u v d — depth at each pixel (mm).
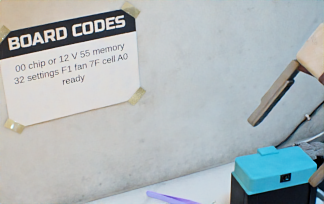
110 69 931
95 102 940
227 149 1093
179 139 1038
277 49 1061
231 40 1011
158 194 999
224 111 1059
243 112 1078
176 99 1006
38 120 909
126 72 945
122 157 1001
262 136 1119
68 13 870
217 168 1087
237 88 1053
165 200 996
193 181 1051
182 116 1024
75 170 971
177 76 991
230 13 991
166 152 1036
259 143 1122
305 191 925
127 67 942
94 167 985
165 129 1018
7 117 887
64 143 945
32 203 958
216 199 998
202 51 994
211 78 1021
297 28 1064
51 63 885
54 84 899
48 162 944
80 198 994
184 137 1041
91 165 981
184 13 954
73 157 961
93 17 887
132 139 997
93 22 890
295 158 934
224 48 1011
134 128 991
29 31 852
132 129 990
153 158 1029
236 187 939
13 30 841
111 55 923
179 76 992
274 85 676
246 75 1051
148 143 1014
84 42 896
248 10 1004
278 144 1137
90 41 899
